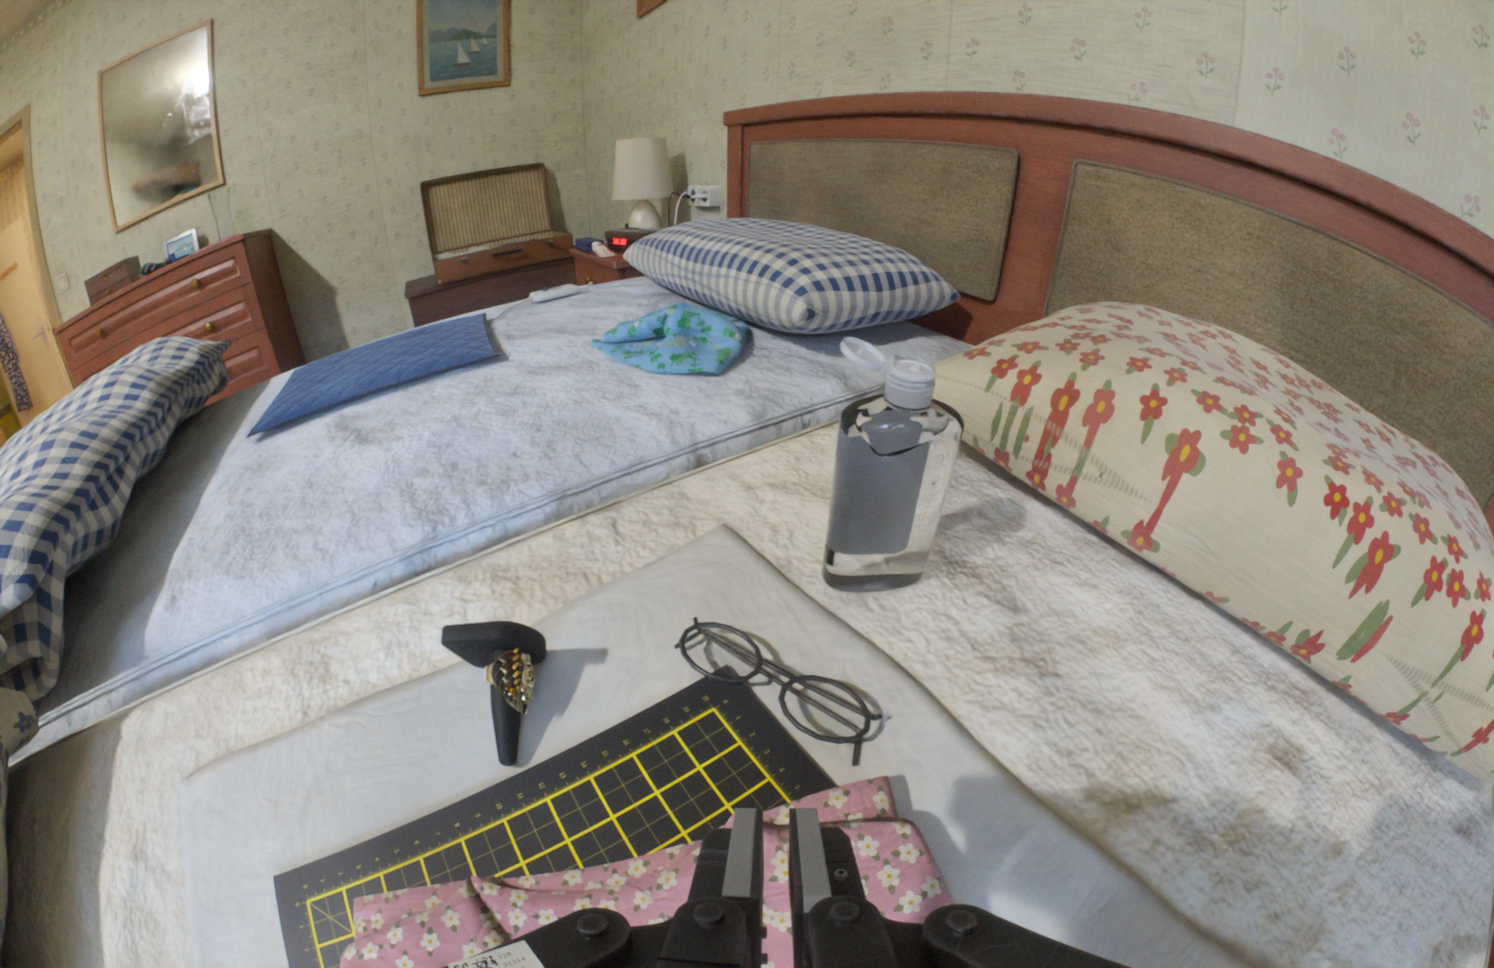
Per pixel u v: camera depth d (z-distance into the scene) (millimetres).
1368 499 185
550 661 277
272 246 1355
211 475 435
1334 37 206
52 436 189
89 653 180
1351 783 170
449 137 1663
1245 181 408
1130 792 210
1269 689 250
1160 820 193
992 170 698
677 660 286
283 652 254
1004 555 377
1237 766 208
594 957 51
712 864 86
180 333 995
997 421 380
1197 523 276
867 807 198
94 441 246
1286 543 225
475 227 1943
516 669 237
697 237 864
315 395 568
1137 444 301
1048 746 241
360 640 276
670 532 392
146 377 377
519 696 232
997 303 821
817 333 741
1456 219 170
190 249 1045
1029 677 282
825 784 223
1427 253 230
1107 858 178
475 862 172
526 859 179
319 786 182
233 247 1025
